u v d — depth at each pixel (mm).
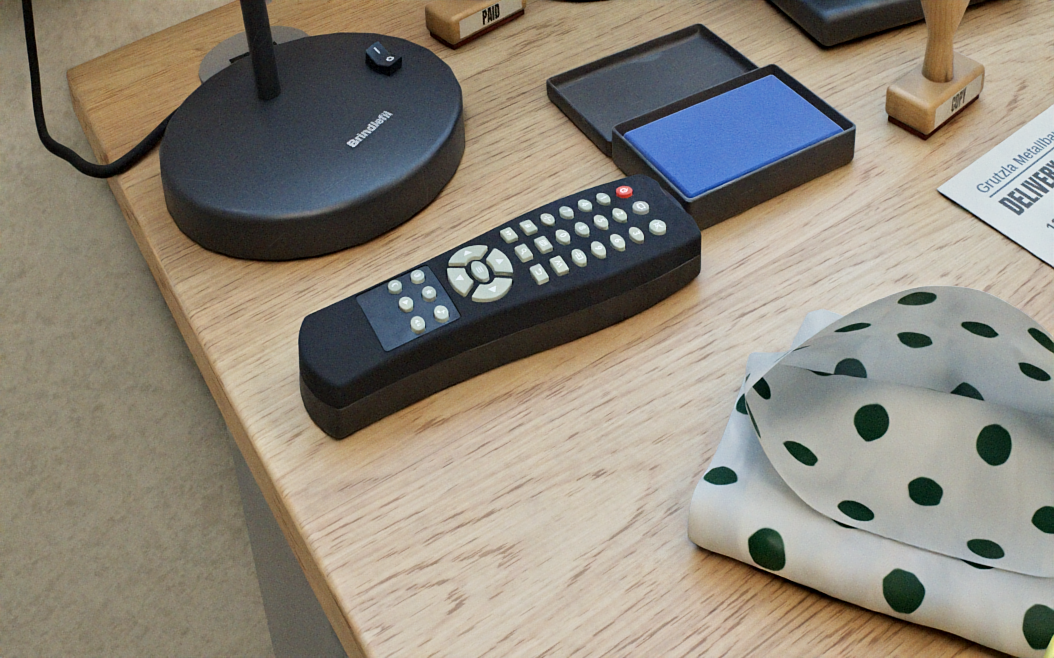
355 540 445
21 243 783
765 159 584
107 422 870
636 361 507
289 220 566
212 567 973
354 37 694
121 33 772
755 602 411
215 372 525
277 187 580
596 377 502
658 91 664
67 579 897
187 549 953
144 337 863
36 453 844
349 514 455
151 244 600
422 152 595
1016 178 584
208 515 953
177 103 705
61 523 877
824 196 586
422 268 522
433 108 625
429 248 577
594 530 441
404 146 599
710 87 634
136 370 869
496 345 504
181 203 589
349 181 580
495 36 733
